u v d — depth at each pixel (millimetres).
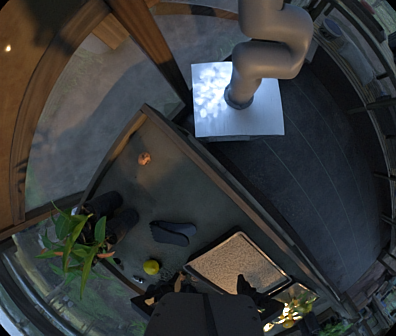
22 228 295
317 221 1148
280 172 1141
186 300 104
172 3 256
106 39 240
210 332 52
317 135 1044
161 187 445
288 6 113
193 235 455
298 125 1061
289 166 1123
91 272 1740
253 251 387
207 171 381
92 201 344
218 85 534
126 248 502
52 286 2478
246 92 387
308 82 978
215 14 403
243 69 263
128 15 190
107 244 352
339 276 1186
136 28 243
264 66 243
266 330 389
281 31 156
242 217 427
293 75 251
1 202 165
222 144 1173
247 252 389
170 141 419
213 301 102
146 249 487
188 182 433
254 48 223
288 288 396
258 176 1169
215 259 407
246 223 430
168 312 82
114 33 240
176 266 487
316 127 1034
